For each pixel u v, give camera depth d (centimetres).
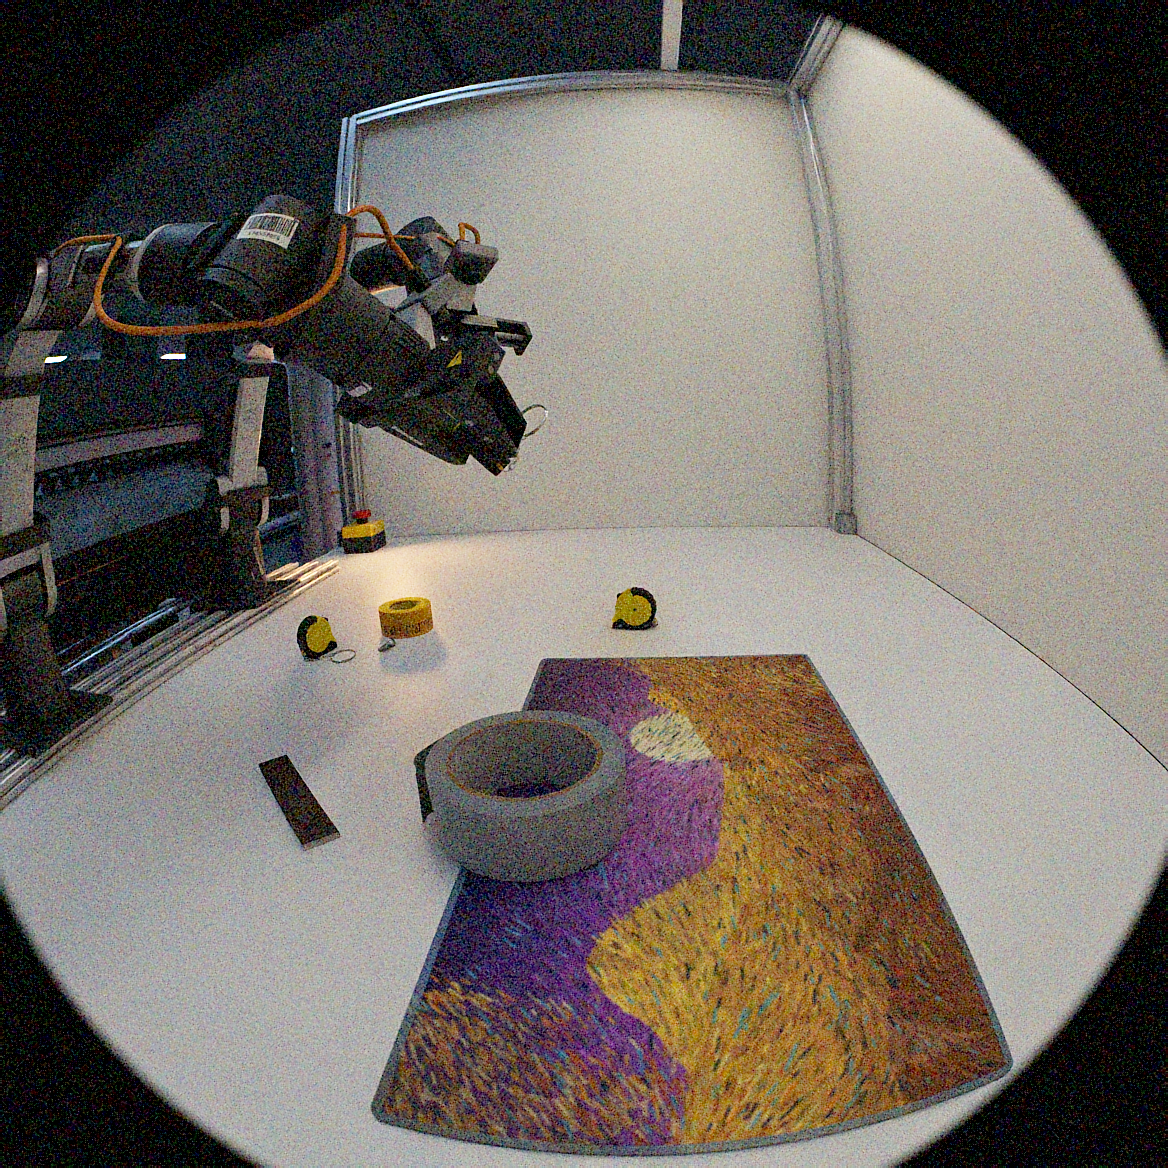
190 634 64.0
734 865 28.4
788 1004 19.0
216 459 188.7
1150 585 29.1
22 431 29.9
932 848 26.9
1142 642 30.3
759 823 31.5
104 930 20.0
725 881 27.3
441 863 30.1
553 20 141.6
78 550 119.6
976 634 56.0
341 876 28.5
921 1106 11.8
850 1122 12.4
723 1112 14.3
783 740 40.0
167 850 28.2
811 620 64.0
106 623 193.3
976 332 53.7
